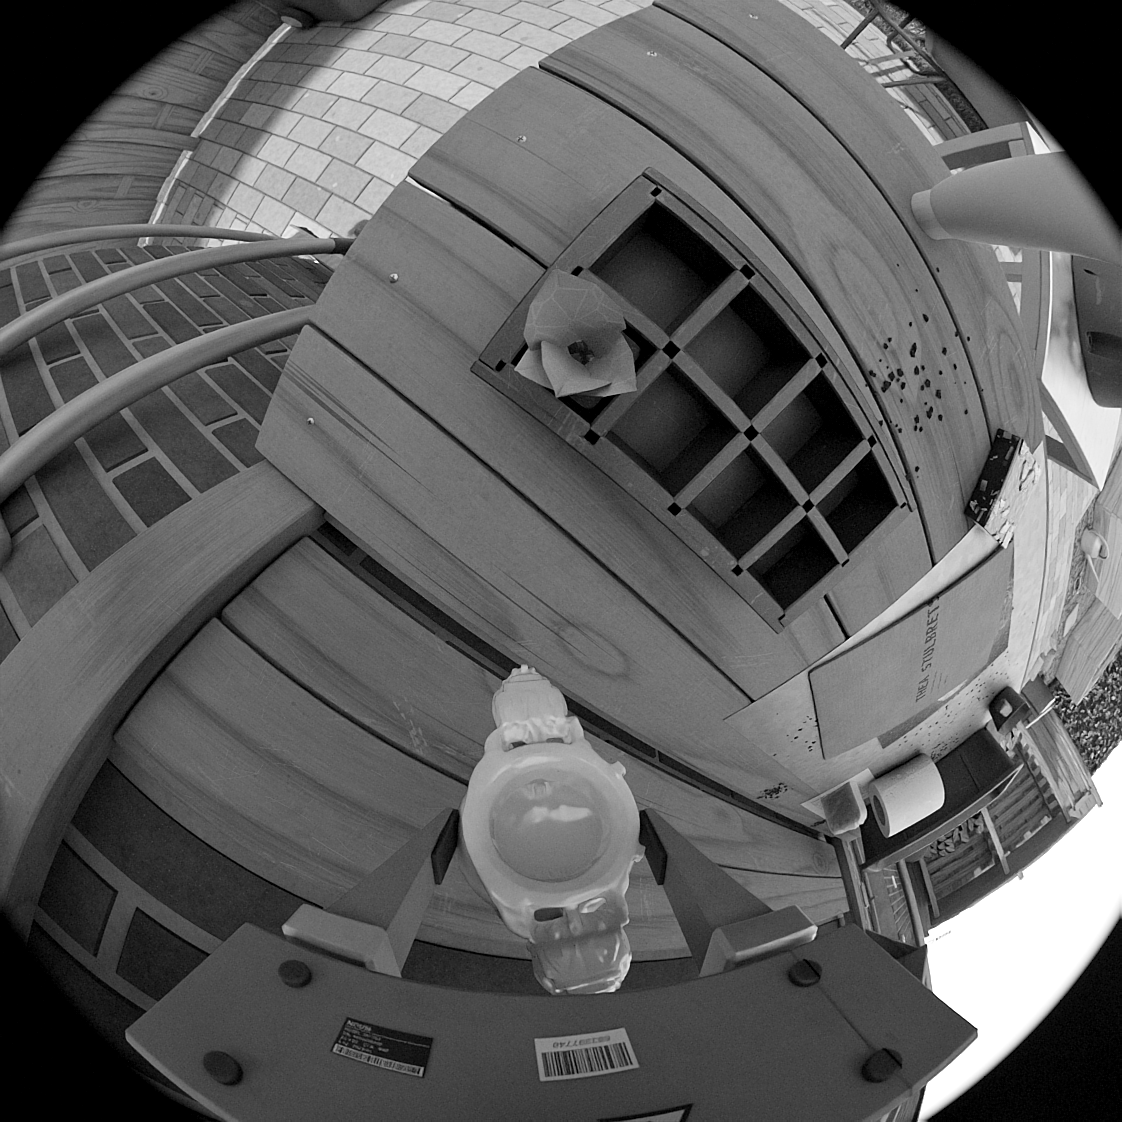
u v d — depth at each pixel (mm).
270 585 197
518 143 107
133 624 97
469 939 168
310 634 202
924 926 1419
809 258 127
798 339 122
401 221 133
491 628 278
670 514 173
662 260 141
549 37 285
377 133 495
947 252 89
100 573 88
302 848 121
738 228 126
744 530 194
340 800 154
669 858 89
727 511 212
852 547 175
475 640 369
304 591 216
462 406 193
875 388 159
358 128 470
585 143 106
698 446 179
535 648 285
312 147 480
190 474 211
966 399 142
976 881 1227
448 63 342
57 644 55
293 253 356
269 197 562
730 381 172
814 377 130
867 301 131
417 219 133
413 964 130
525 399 149
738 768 377
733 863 342
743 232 126
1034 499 159
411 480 219
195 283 298
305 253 381
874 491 176
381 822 161
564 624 270
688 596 250
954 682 285
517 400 149
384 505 229
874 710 307
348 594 243
